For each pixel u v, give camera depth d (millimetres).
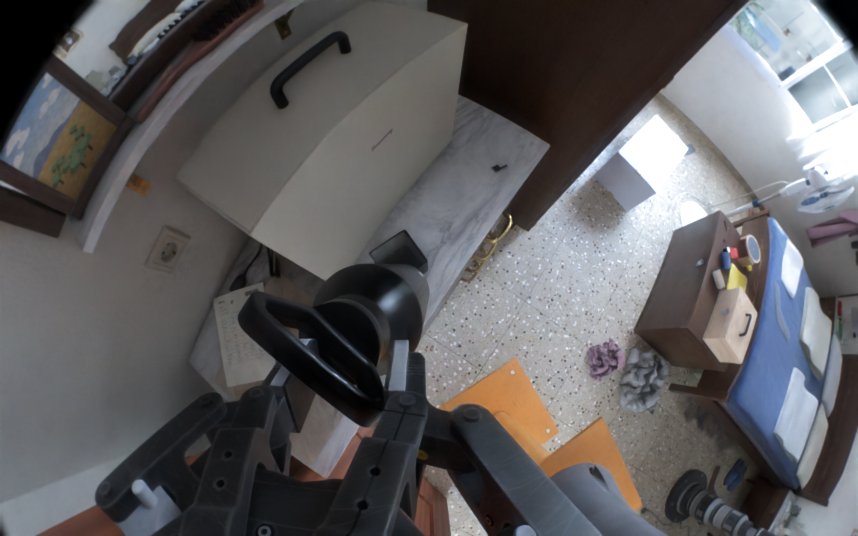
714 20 161
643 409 1456
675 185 1602
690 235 1372
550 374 1500
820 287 1549
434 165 619
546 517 56
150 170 245
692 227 1380
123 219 241
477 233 624
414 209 614
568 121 655
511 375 1471
